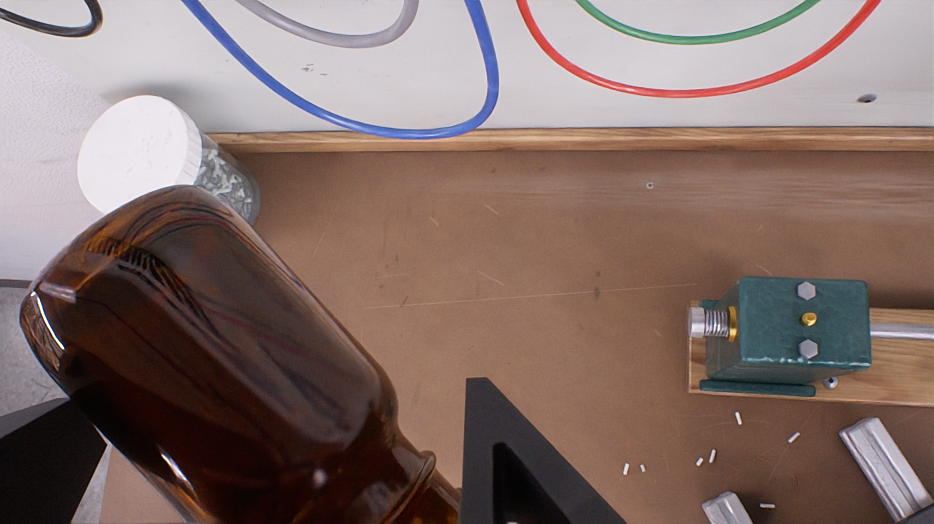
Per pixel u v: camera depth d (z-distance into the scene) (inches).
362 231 20.12
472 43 14.95
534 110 17.88
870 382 15.83
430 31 14.61
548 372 18.00
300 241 20.46
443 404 18.37
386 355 19.04
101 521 19.59
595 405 17.55
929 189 17.11
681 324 17.60
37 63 19.37
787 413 16.55
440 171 20.07
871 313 16.19
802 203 17.70
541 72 15.93
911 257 16.81
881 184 17.39
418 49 15.38
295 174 21.07
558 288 18.50
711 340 15.85
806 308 12.46
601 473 17.11
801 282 12.60
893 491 14.96
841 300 12.37
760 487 16.27
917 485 14.89
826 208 17.54
